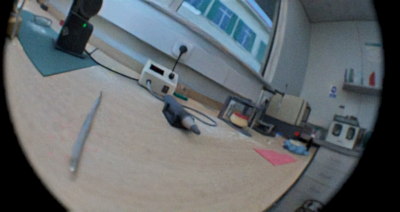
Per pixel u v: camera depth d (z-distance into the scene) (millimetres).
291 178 98
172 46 576
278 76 999
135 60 541
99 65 276
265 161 171
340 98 659
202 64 638
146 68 359
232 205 52
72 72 134
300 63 1244
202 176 93
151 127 157
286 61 1054
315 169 341
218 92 742
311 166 400
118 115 134
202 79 696
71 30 162
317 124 836
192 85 676
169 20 606
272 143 351
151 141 123
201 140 193
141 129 137
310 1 1117
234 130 370
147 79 348
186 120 194
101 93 148
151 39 537
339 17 788
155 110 233
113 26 502
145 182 58
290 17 1092
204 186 77
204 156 140
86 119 76
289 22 1076
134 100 219
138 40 558
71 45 174
